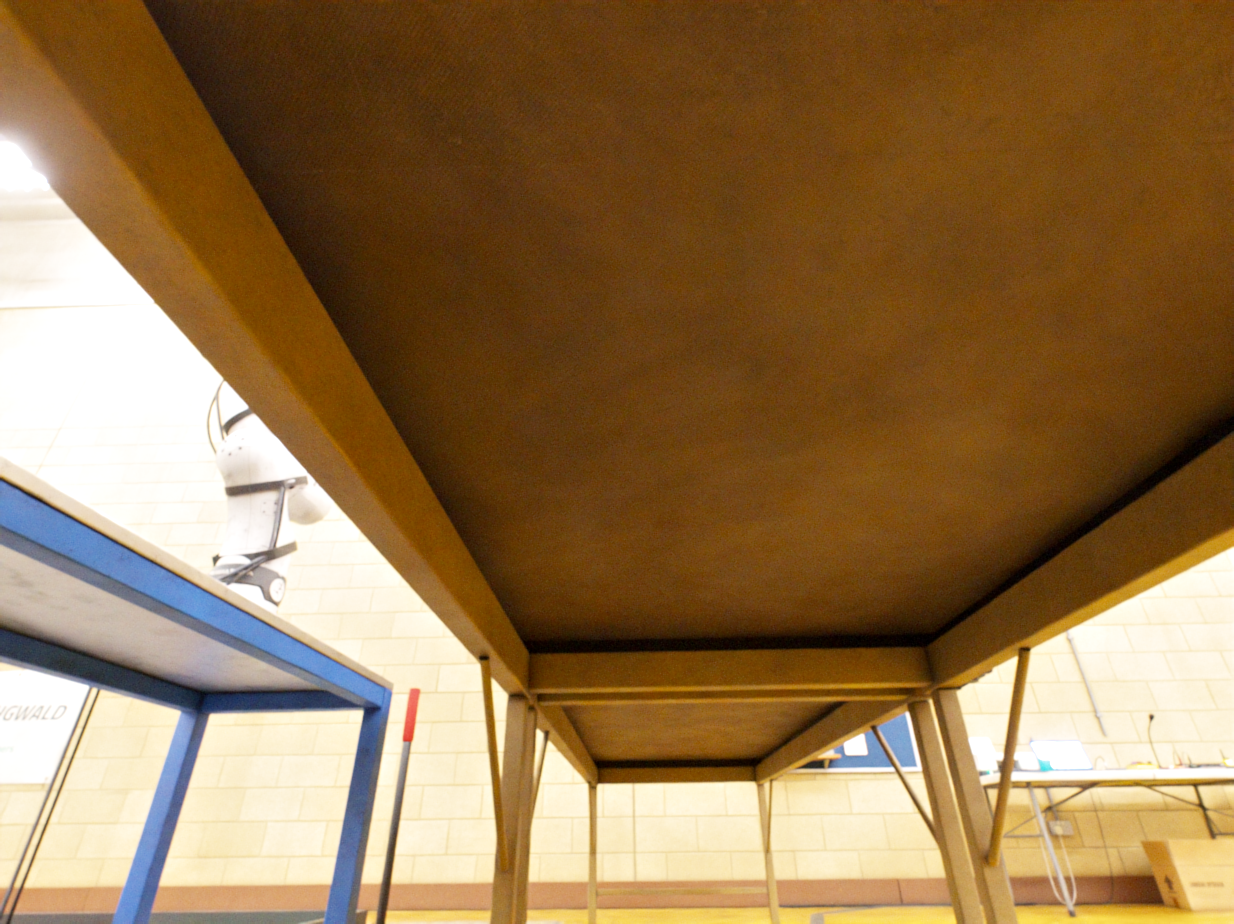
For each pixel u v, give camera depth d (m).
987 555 1.048
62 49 0.267
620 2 0.355
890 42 0.375
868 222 0.483
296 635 0.909
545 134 0.421
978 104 0.407
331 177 0.446
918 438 0.742
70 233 8.130
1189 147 0.433
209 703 1.203
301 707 1.187
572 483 0.826
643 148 0.430
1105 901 4.281
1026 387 0.661
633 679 1.343
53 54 0.262
